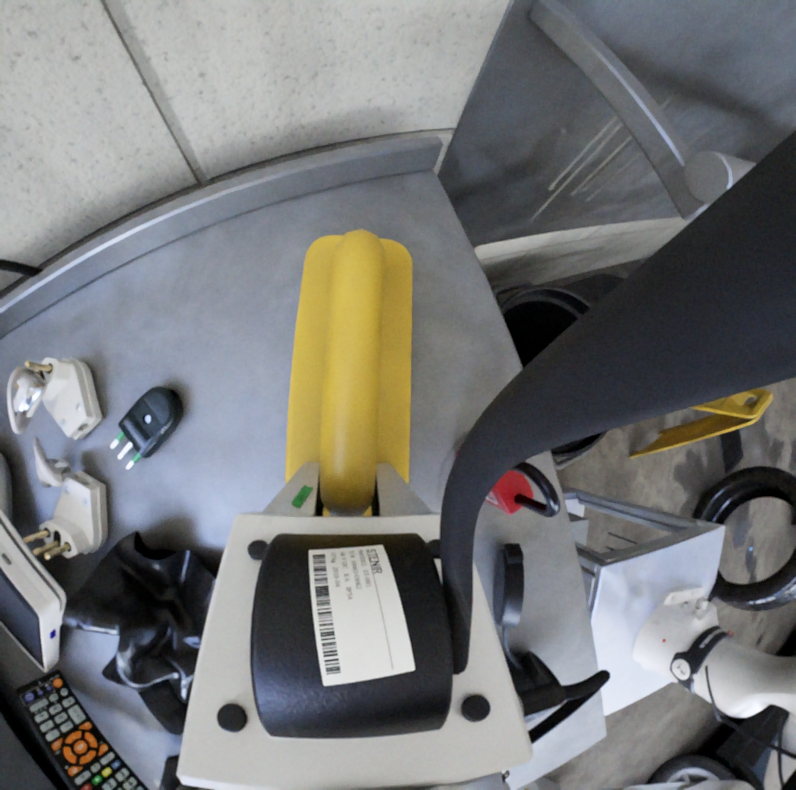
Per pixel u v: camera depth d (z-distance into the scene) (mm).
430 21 143
